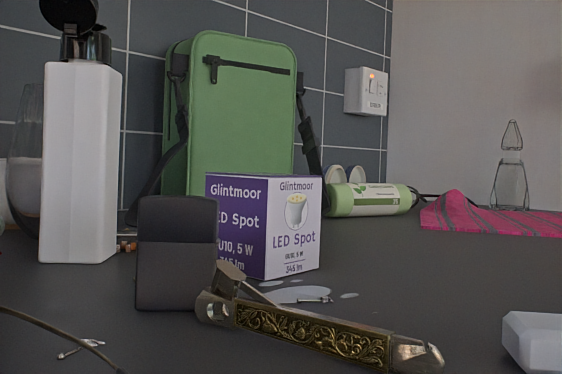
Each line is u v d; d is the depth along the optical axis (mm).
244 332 229
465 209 794
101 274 329
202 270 255
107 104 359
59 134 354
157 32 729
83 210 356
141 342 213
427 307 281
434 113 1130
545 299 307
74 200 355
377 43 1154
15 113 592
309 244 359
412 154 1161
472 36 1080
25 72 599
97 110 356
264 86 678
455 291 319
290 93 704
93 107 356
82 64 355
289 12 934
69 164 355
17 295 274
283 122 696
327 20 1017
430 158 1134
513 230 608
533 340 191
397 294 306
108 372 182
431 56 1137
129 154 703
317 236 366
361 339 194
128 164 702
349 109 1057
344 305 279
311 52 984
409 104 1168
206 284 255
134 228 538
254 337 223
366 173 1138
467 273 374
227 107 646
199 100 631
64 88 354
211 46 637
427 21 1145
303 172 977
